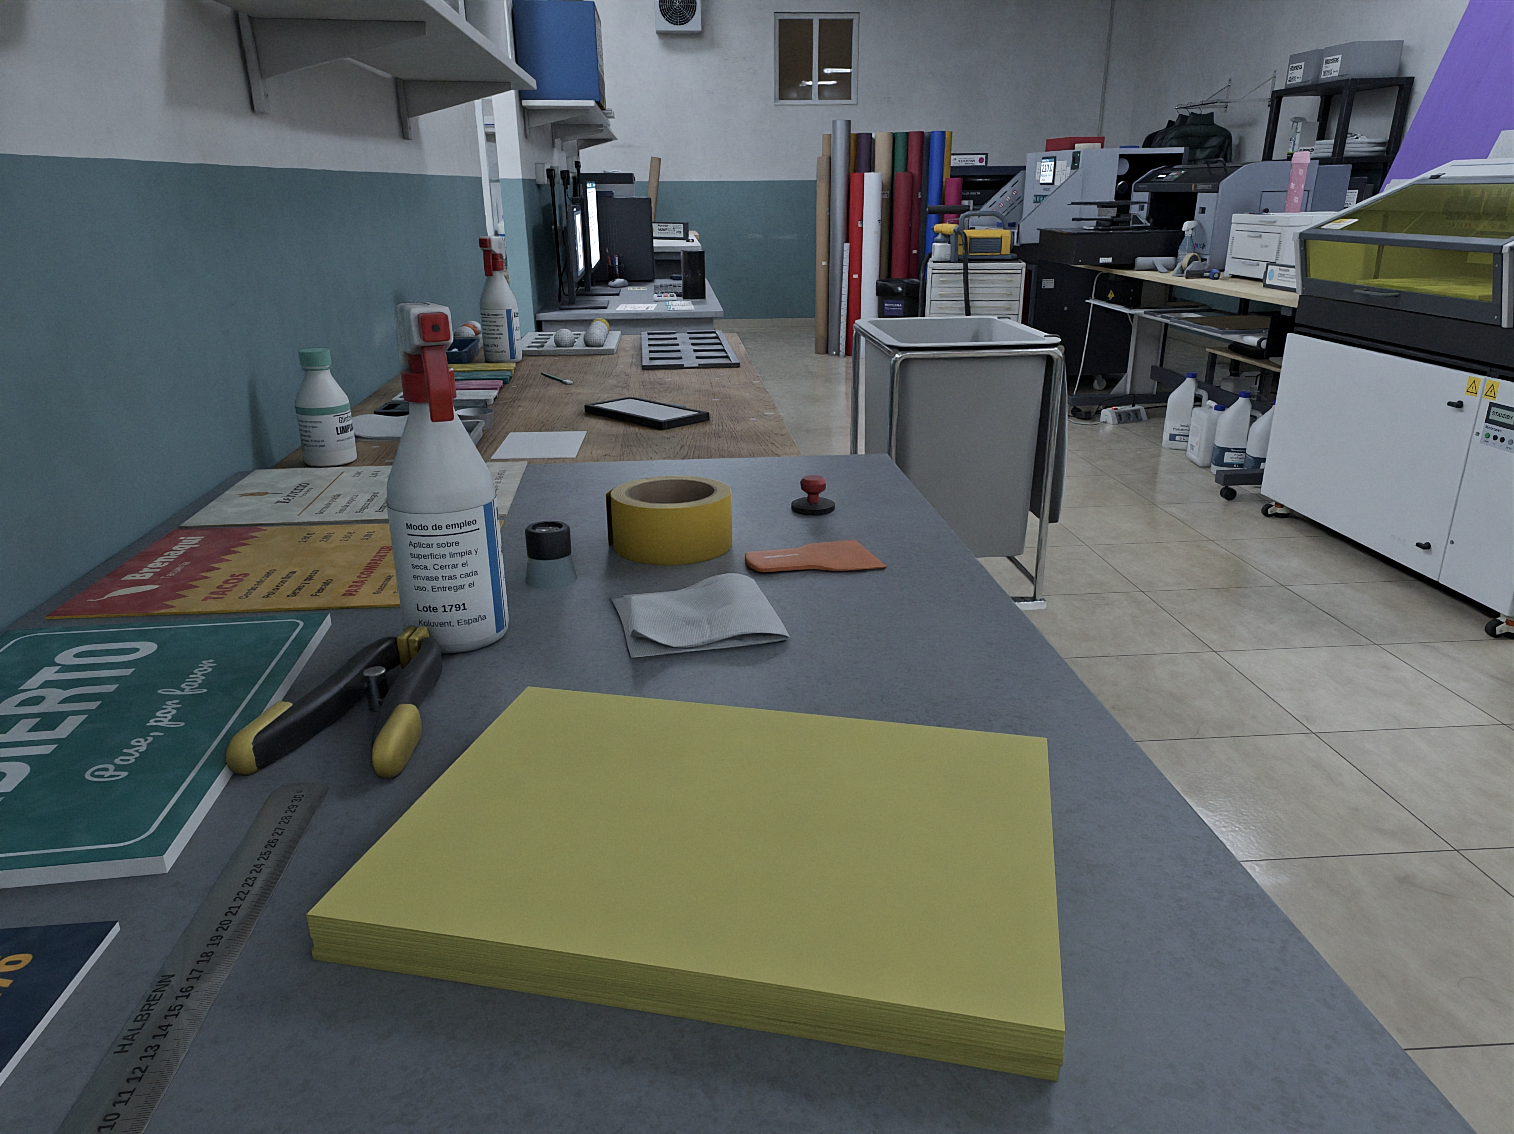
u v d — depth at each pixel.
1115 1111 0.367
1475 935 1.803
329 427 1.272
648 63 8.646
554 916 0.429
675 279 5.411
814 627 0.762
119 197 0.975
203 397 1.125
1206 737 2.429
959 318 3.143
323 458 1.281
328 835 0.524
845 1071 0.383
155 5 1.067
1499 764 2.319
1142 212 5.809
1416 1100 0.373
